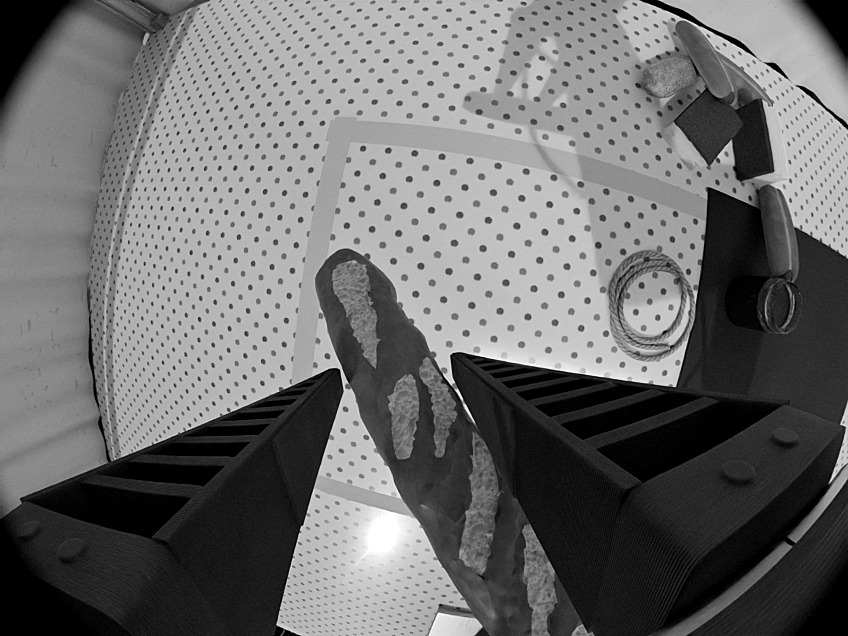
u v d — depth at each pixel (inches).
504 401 2.79
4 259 9.49
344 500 16.47
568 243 13.41
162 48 14.49
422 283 14.40
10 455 9.44
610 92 12.13
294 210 14.71
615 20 11.35
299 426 2.96
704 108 10.06
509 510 3.77
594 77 12.12
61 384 15.54
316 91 13.81
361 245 14.52
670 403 2.11
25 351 11.96
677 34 9.94
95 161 15.64
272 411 3.08
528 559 3.46
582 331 13.80
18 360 11.33
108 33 10.96
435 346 14.69
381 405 4.63
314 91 13.82
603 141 12.56
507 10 12.08
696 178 12.09
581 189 13.02
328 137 14.05
